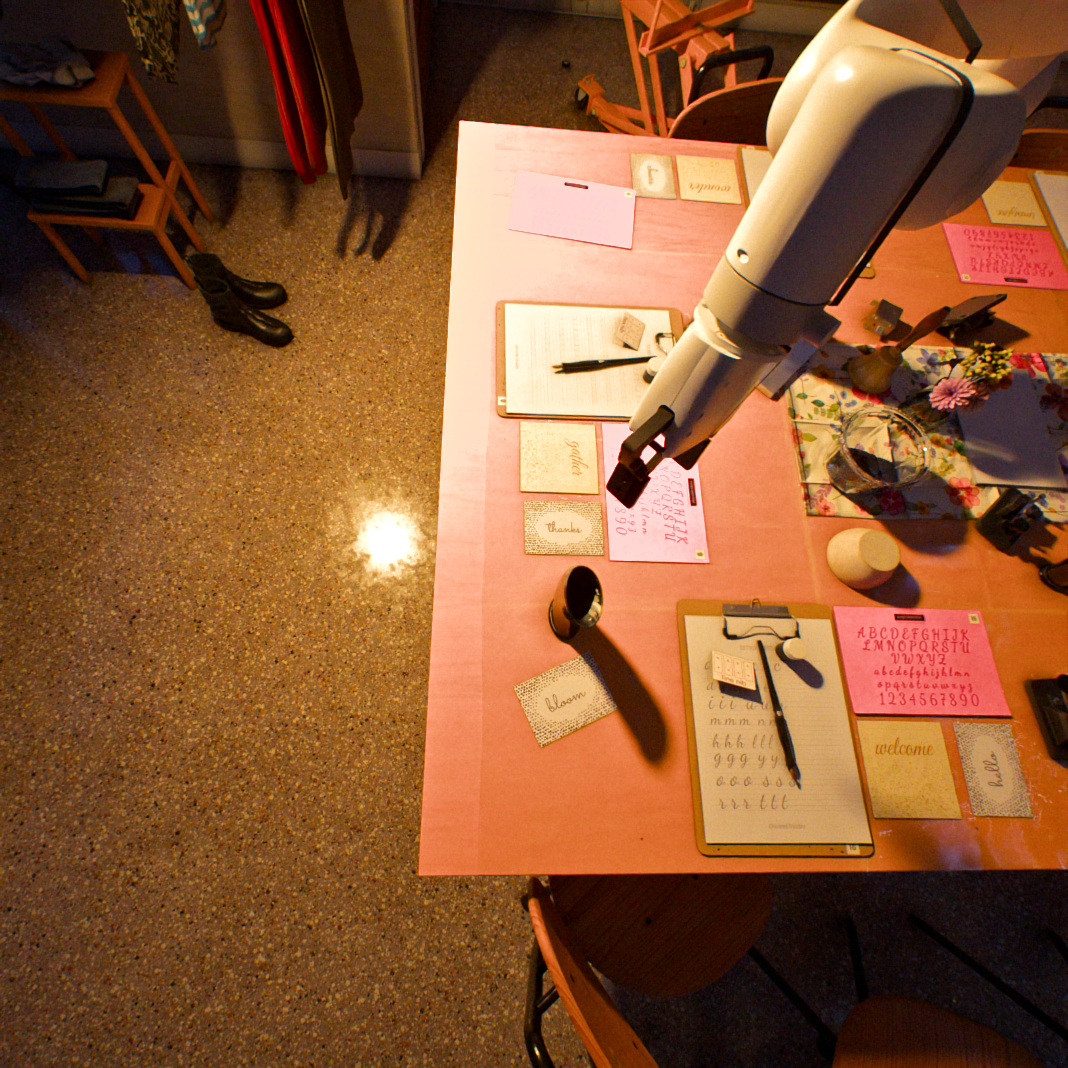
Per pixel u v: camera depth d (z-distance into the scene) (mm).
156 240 1852
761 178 1062
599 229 992
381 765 1368
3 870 1238
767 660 747
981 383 781
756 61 2423
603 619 755
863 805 694
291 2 1251
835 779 702
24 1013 1158
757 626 752
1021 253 1054
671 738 709
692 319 941
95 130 1872
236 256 1855
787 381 911
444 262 1914
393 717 1407
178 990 1190
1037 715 750
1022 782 723
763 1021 1251
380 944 1245
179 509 1547
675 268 977
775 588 789
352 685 1426
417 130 1925
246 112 1816
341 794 1340
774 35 2497
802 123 269
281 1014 1189
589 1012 625
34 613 1425
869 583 776
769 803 687
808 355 919
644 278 964
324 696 1411
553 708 710
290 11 1233
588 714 711
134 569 1482
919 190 276
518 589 760
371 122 1843
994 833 700
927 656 771
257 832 1300
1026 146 1174
